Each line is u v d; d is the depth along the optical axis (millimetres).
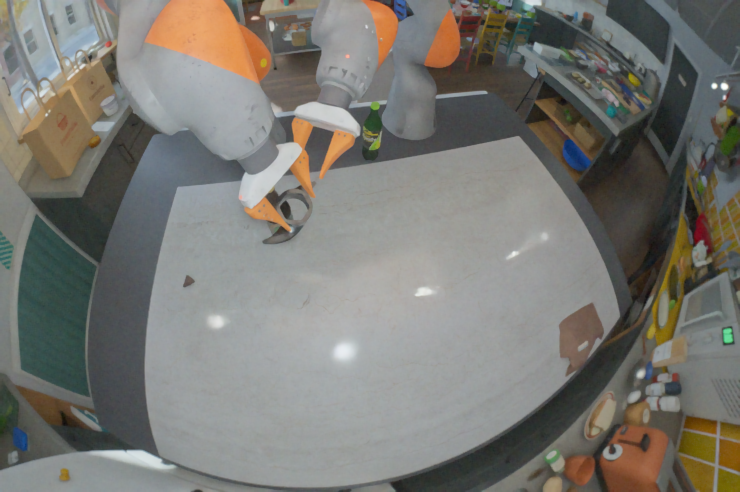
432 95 858
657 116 1489
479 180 765
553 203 645
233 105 258
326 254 620
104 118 1129
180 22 209
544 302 416
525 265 515
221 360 402
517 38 3244
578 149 1398
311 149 926
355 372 391
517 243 571
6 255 339
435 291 516
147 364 349
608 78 1317
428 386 342
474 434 195
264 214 328
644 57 1655
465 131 960
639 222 1006
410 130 921
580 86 1148
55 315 564
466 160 839
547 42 3878
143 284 523
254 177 317
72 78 1034
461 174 792
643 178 1348
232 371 385
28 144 606
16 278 358
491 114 1041
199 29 217
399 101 907
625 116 861
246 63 268
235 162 889
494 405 248
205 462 146
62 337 510
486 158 837
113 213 982
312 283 560
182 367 370
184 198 763
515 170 779
